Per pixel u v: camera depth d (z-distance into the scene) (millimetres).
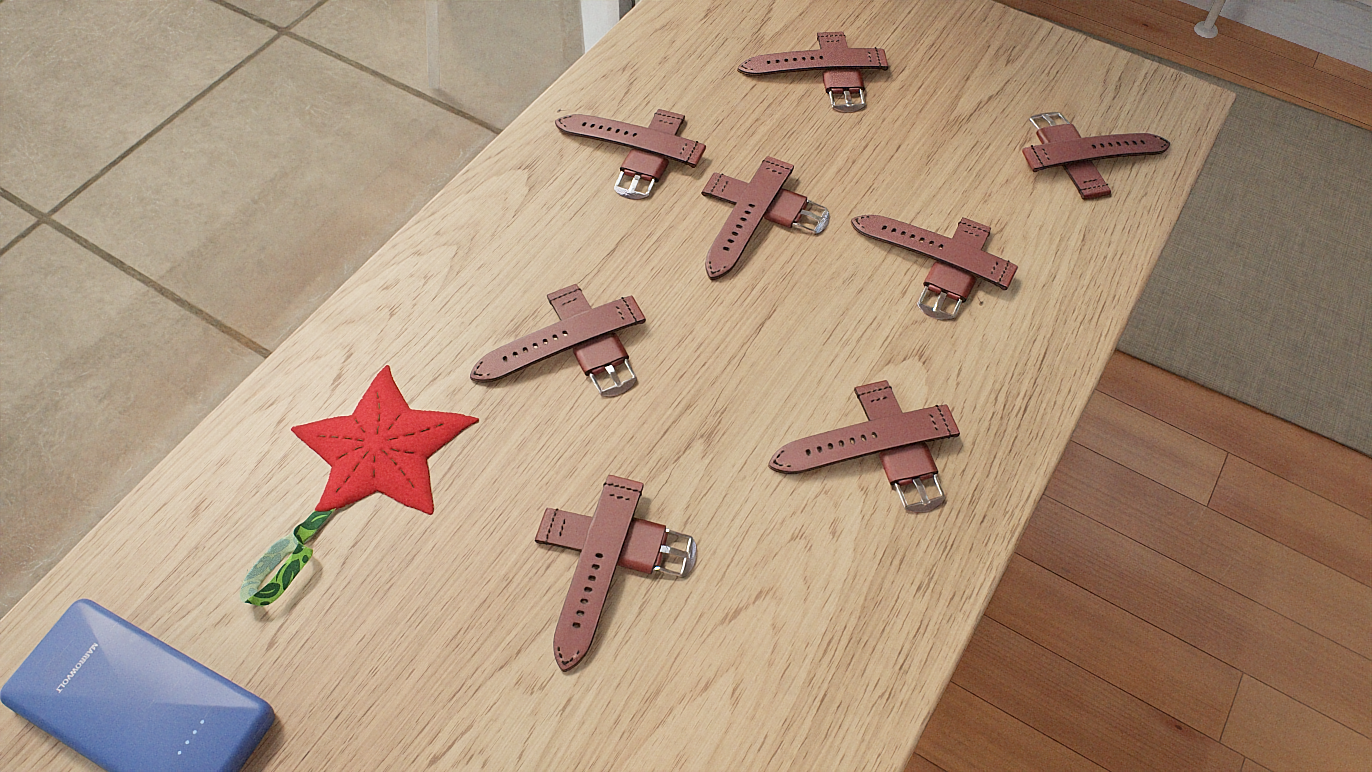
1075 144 799
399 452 653
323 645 591
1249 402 1227
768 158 790
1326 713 1030
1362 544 1132
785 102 839
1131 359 1267
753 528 632
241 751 544
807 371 696
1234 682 1047
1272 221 1386
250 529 630
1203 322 1292
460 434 668
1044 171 799
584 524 628
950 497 644
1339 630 1077
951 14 902
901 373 695
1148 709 1033
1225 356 1263
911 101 841
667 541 627
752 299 729
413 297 728
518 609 603
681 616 602
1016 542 629
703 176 793
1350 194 1415
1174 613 1088
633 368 696
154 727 548
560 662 582
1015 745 1014
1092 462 1188
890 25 893
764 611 603
